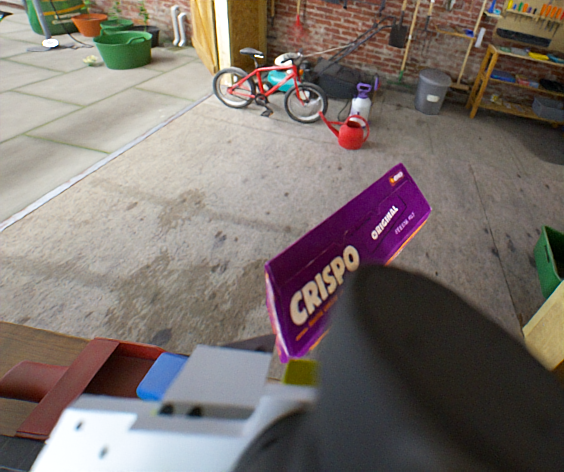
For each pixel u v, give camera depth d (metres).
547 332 0.926
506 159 2.114
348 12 2.547
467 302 0.072
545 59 2.334
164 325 0.870
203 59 2.504
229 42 2.116
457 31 2.353
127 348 0.337
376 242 0.211
